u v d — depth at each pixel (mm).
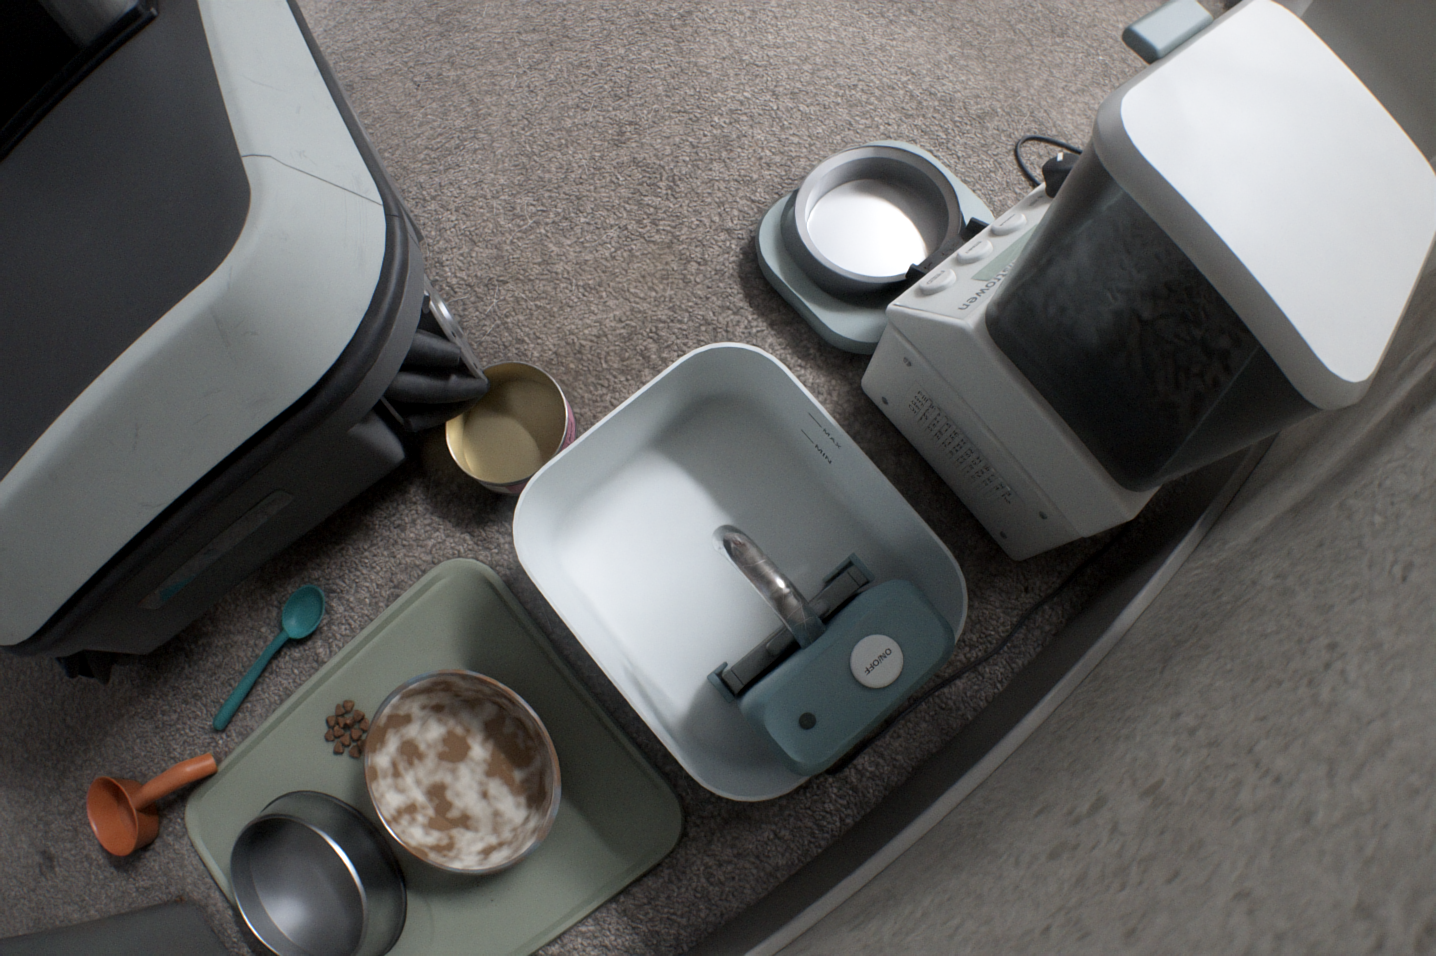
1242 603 312
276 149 332
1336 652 207
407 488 531
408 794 460
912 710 487
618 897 462
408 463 535
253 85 346
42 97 334
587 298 564
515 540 439
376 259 366
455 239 579
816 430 481
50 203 321
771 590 363
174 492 337
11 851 441
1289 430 434
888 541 500
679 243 575
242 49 357
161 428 317
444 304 486
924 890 329
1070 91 619
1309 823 153
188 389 316
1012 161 596
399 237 385
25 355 295
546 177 592
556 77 620
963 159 595
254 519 405
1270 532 344
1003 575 513
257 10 394
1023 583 512
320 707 489
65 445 288
